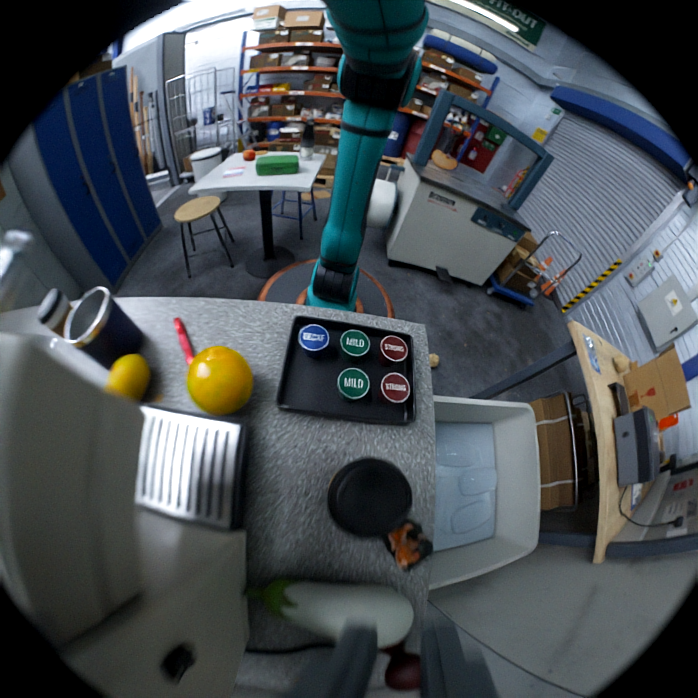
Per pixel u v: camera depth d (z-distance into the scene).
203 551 0.121
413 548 0.173
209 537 0.152
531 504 0.549
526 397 1.499
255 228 1.656
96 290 0.176
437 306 1.639
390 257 1.584
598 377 0.467
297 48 0.951
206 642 0.059
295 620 0.139
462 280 1.845
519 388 1.515
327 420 0.274
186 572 0.084
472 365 1.494
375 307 0.950
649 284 0.808
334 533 0.225
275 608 0.142
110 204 0.776
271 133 2.298
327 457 0.258
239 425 0.218
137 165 0.815
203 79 1.166
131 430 0.066
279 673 0.121
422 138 0.881
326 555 0.213
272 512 0.223
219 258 1.470
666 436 0.625
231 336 0.292
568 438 0.759
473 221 1.182
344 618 0.138
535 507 0.528
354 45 0.061
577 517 0.684
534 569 0.408
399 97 0.164
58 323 0.165
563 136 1.090
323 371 0.292
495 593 0.360
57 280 0.719
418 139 2.389
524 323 1.839
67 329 0.147
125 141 0.534
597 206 1.168
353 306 0.778
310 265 0.982
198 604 0.071
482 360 1.531
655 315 0.761
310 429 0.267
